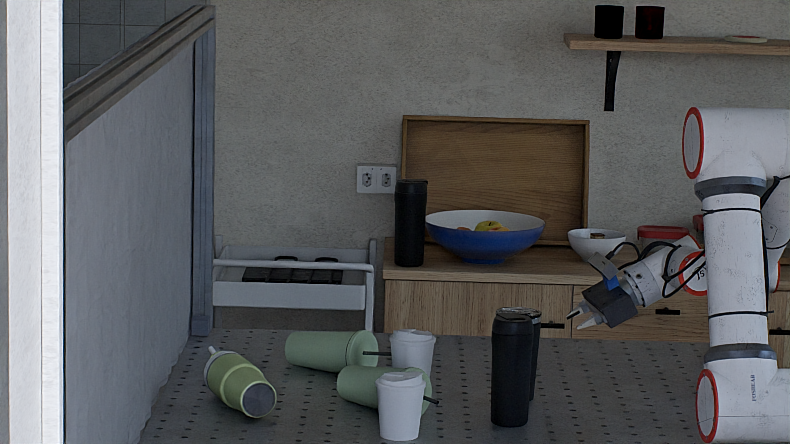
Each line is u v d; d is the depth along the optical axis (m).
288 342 4.042
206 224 4.289
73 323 2.811
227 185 5.032
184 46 3.676
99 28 4.957
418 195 4.630
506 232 4.625
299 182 5.029
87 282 2.903
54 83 1.298
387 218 5.044
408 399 3.539
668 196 5.030
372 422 3.671
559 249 4.938
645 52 4.967
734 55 4.967
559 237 4.976
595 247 4.736
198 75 4.234
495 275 4.631
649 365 4.150
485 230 4.763
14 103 1.215
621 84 4.981
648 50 4.765
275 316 5.090
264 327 5.095
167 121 3.811
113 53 4.967
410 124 4.988
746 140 3.204
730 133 3.202
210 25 4.134
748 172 3.195
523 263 4.752
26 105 1.254
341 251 5.030
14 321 1.235
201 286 4.322
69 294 2.788
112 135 3.112
